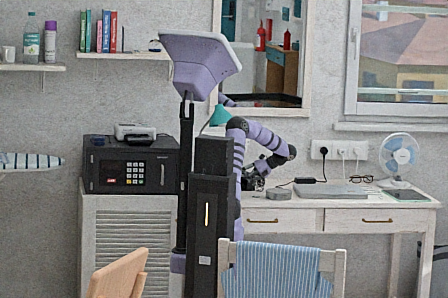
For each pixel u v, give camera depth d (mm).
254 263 3783
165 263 5199
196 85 4593
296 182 5560
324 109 5663
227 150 4483
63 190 5533
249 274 3797
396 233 5763
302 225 5176
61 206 5545
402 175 5563
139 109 5522
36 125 5459
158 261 5202
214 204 4511
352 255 5819
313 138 5680
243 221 5130
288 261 3752
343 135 5701
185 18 5480
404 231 5278
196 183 4524
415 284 5756
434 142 5782
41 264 5580
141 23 5452
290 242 5755
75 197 5548
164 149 5148
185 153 4669
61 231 5567
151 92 5517
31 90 5427
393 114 5757
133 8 5434
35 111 5447
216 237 4531
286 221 5161
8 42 5370
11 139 5452
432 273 5645
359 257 5827
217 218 4518
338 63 5634
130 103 5511
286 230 5168
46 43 5306
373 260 5841
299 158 5687
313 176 5714
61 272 5602
